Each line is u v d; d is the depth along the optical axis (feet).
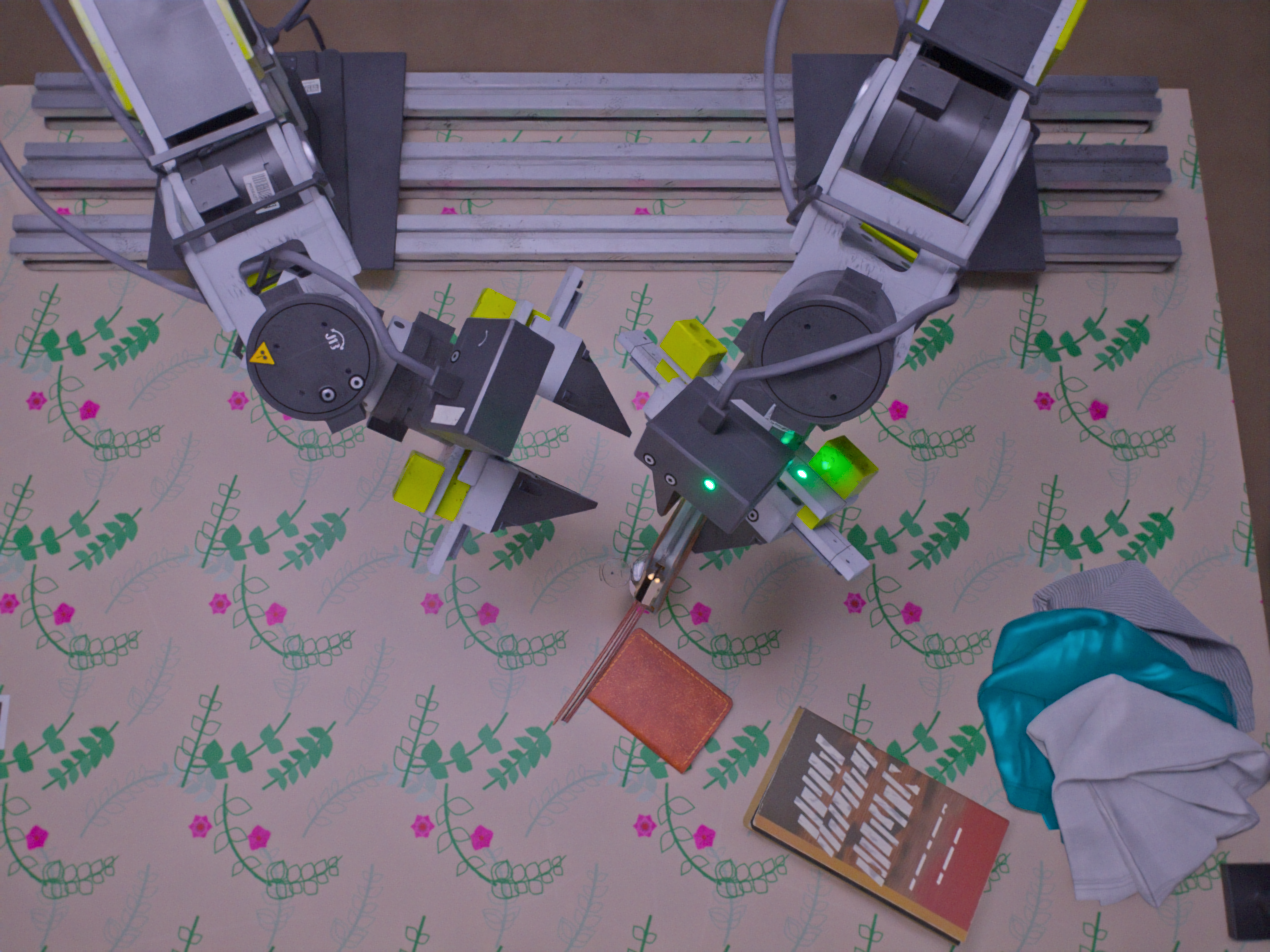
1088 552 3.127
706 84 3.340
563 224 3.220
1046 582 3.104
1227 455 3.202
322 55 3.330
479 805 2.940
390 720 2.992
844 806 2.803
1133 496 3.169
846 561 1.906
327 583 3.084
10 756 2.958
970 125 1.586
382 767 2.962
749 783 2.961
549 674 3.027
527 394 1.797
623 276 3.323
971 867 2.776
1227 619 3.083
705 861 2.910
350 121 3.275
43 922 2.855
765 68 1.748
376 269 3.168
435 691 3.013
